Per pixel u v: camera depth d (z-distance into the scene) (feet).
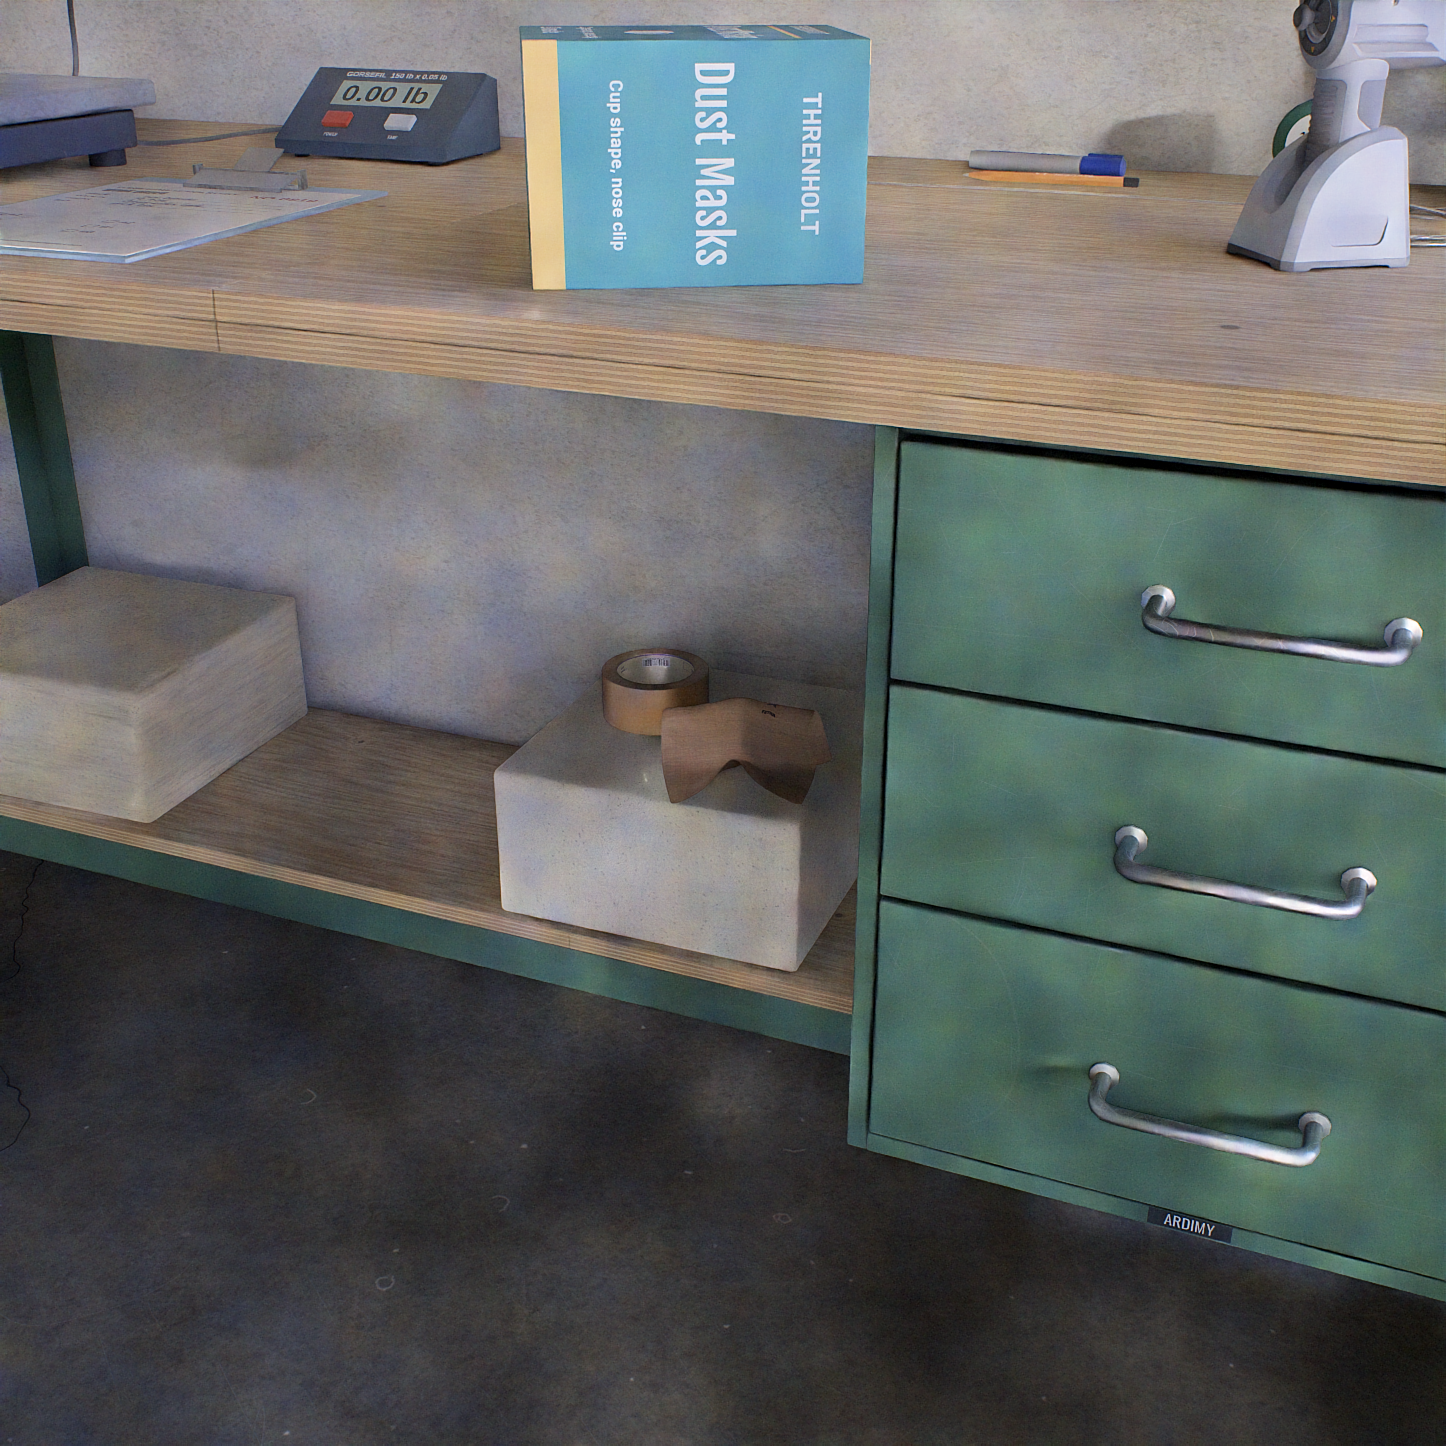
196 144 5.409
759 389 2.928
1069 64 4.947
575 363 3.044
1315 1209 3.274
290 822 5.950
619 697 5.417
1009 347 2.847
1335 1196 3.246
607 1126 5.623
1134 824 3.106
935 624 3.103
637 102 3.154
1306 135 3.567
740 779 5.158
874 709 3.234
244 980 6.393
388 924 5.591
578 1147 5.526
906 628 3.128
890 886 3.359
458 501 6.349
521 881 5.333
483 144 5.093
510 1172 5.415
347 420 6.399
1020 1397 4.593
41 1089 5.793
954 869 3.288
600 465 6.058
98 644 6.108
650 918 5.206
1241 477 2.802
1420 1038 3.054
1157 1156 3.365
